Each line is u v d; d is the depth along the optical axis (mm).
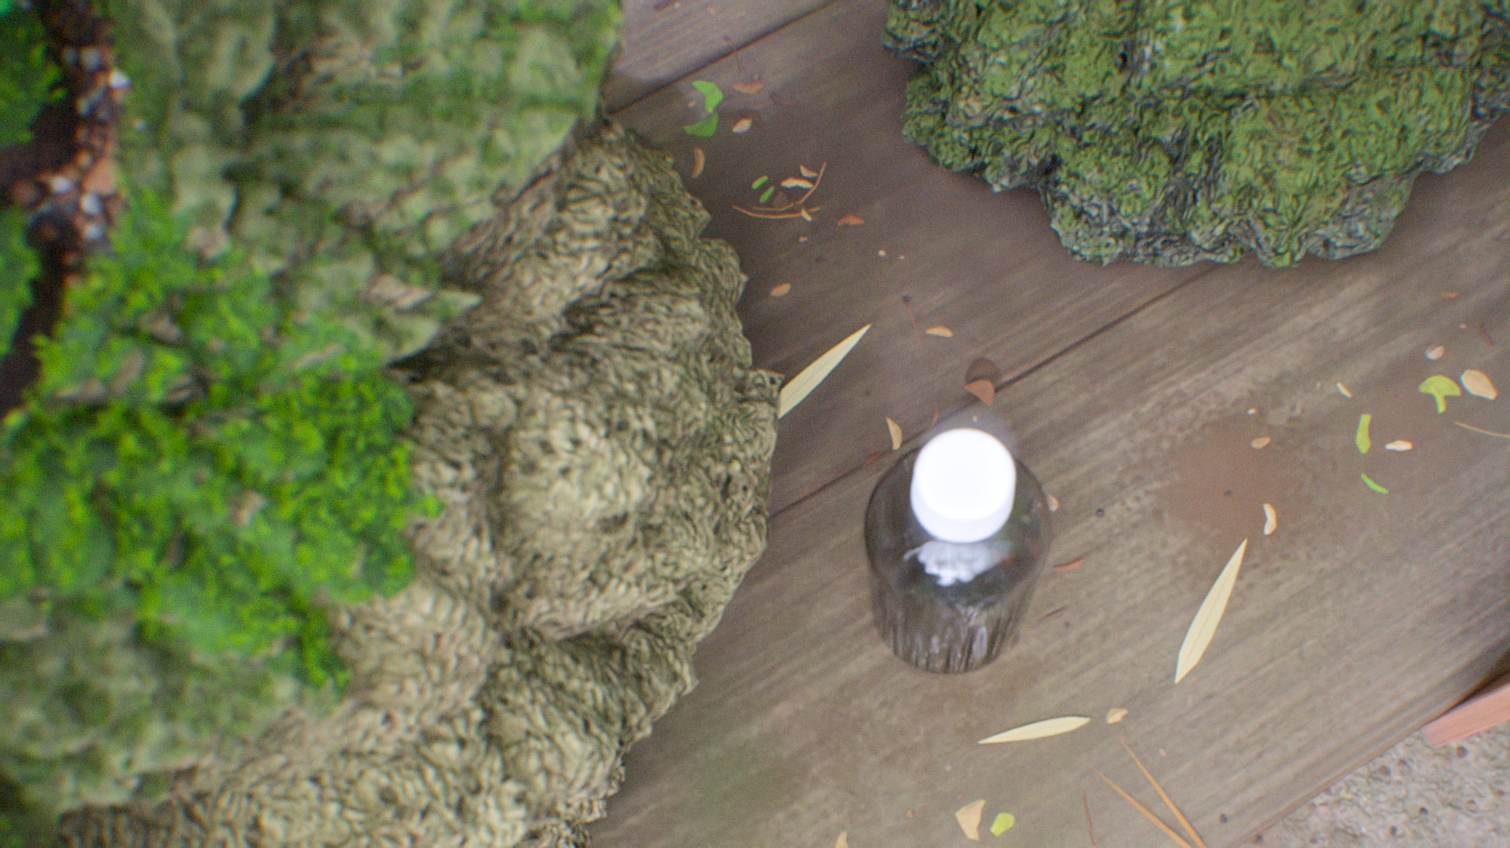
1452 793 1140
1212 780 460
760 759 465
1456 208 520
